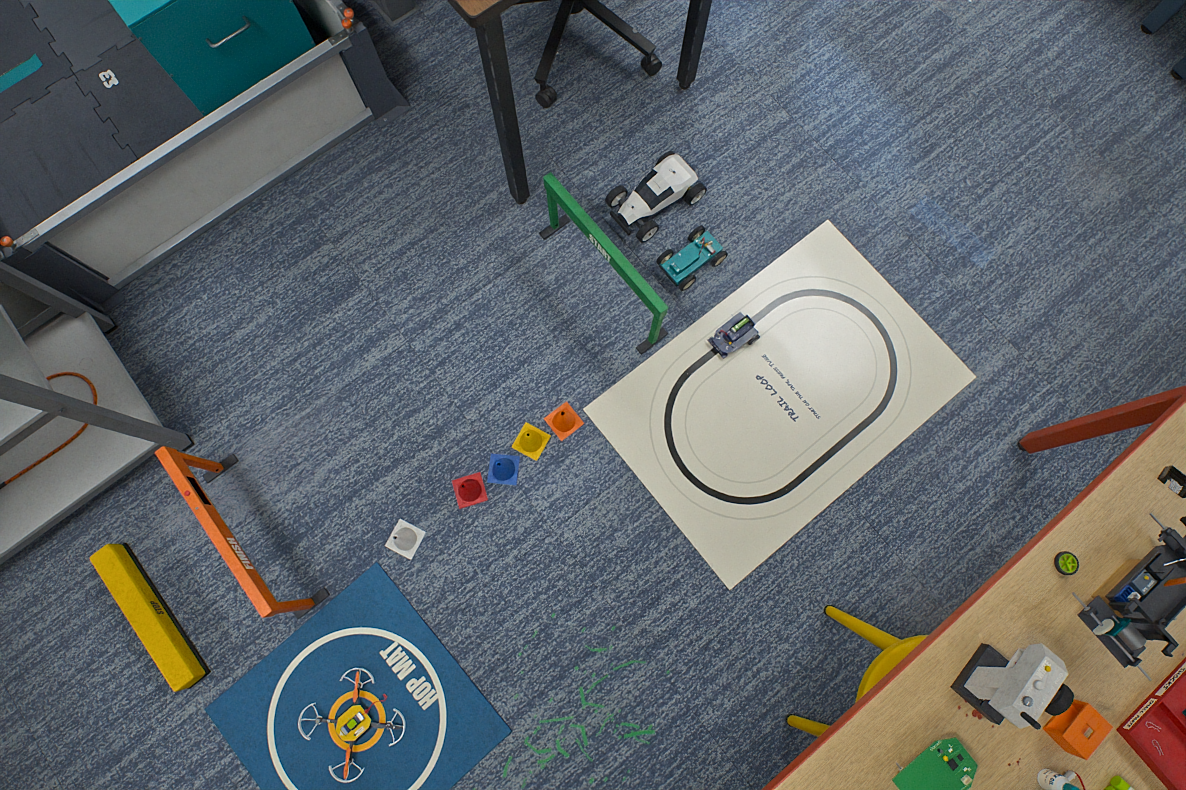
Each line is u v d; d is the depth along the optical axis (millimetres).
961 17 2041
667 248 1861
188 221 1825
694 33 1752
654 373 1777
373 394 1763
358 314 1812
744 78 1986
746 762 1569
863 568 1671
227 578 1655
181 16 1525
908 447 1740
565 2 1882
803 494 1708
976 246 1869
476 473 1715
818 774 963
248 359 1782
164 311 1811
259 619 1634
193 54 1615
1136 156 1938
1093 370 1790
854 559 1676
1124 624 937
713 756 1572
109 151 1908
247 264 1843
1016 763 967
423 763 1559
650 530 1689
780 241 1868
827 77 1989
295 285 1830
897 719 980
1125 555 1035
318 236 1863
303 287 1829
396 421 1747
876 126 1952
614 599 1651
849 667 1618
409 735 1572
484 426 1745
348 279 1835
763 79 1985
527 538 1682
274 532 1681
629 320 1813
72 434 1612
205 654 1615
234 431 1738
